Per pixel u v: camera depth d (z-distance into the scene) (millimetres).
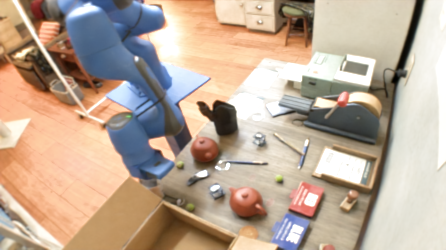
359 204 678
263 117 973
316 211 684
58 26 2713
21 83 3281
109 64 573
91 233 534
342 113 803
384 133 847
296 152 840
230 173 813
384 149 894
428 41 611
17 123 2569
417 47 772
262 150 864
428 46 601
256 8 3048
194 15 4106
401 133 683
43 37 2764
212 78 2697
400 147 636
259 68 1215
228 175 808
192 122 2249
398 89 1005
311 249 609
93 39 534
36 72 2706
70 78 2598
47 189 1883
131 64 599
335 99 857
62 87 2766
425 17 707
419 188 374
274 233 655
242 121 974
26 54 2432
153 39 3608
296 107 894
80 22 512
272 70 1191
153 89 642
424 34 685
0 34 3682
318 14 999
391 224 446
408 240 323
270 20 3086
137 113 703
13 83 3333
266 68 1211
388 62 994
